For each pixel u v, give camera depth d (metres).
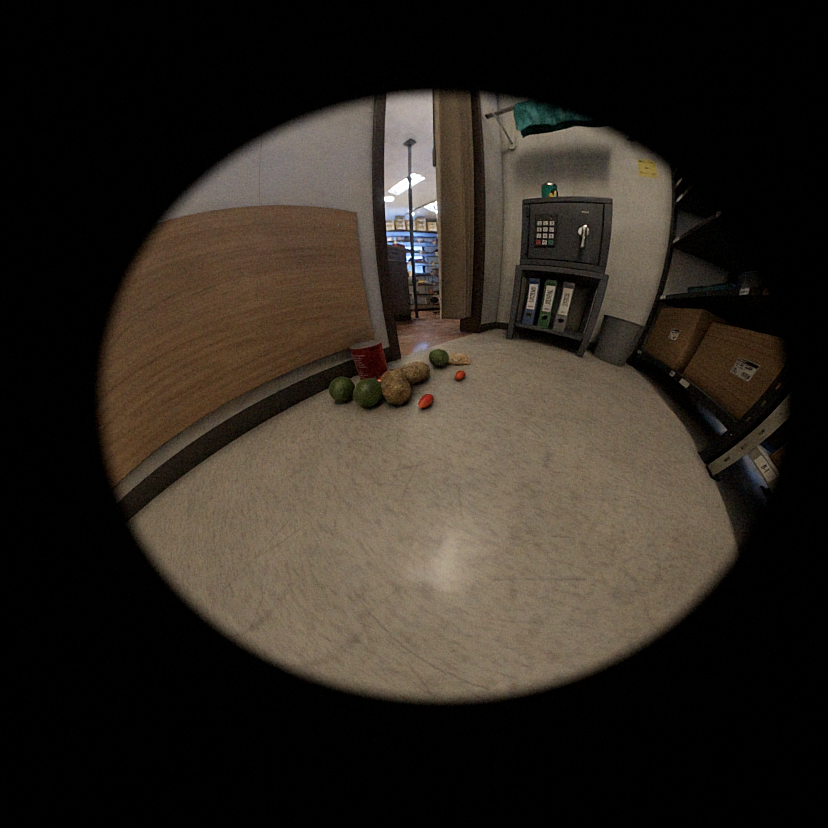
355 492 0.160
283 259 0.149
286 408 0.300
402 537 0.119
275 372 0.248
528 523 0.125
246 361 0.187
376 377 0.400
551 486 0.159
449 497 0.161
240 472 0.141
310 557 0.080
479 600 0.061
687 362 0.217
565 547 0.091
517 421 0.269
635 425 0.225
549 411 0.288
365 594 0.060
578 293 0.636
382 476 0.184
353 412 0.296
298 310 0.234
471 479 0.181
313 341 0.294
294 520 0.111
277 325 0.213
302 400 0.331
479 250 0.585
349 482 0.171
